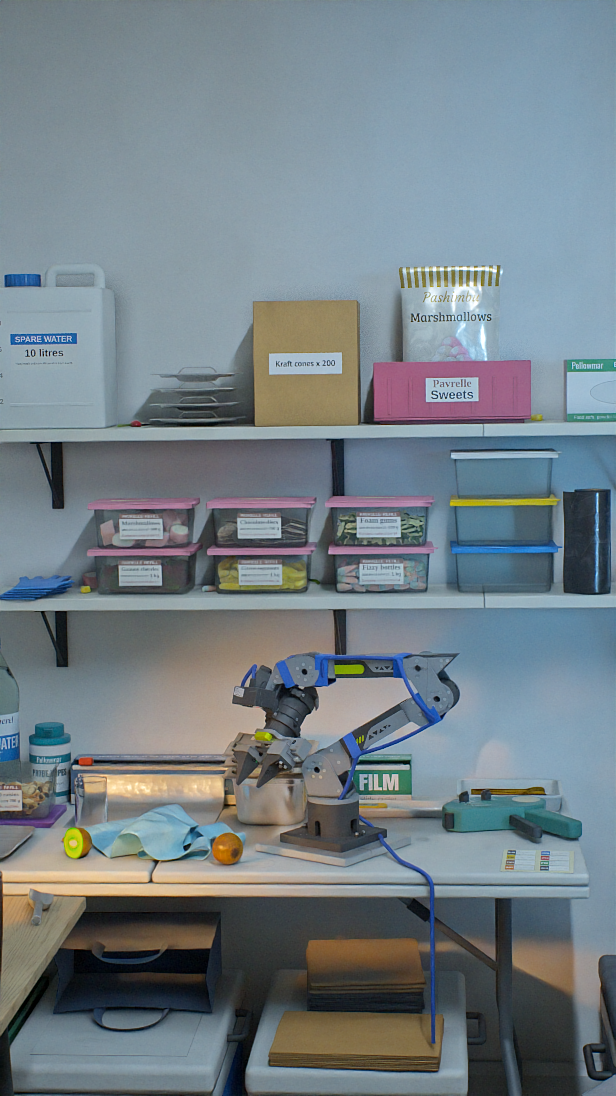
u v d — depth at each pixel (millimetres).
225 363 3936
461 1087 3326
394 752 3986
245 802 3693
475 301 3706
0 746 3890
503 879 3324
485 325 3707
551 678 3947
